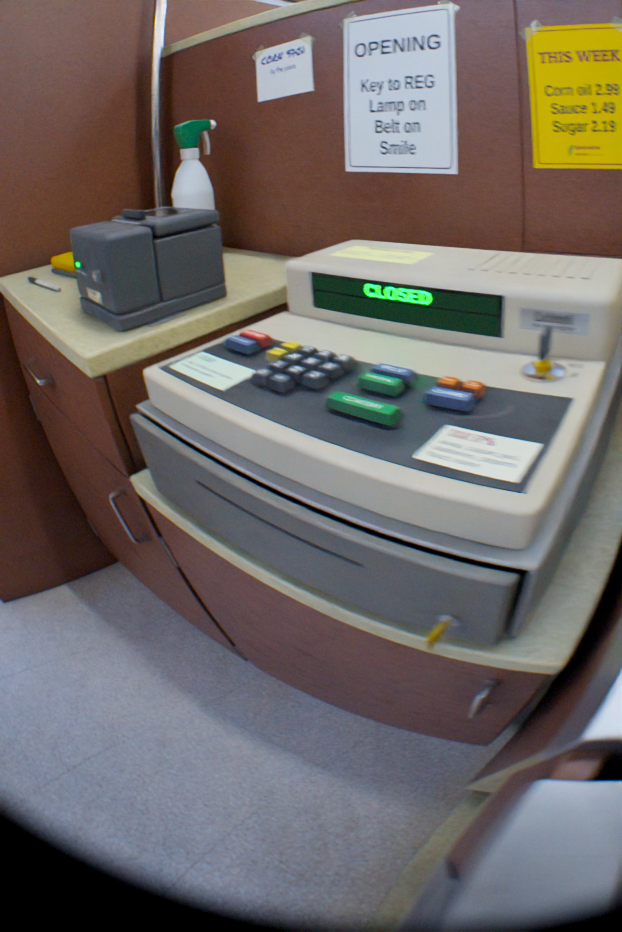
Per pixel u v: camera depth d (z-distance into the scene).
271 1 5.644
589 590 0.305
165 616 0.706
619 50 0.626
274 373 0.435
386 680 0.328
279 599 0.364
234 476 0.350
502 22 0.701
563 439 0.330
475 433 0.349
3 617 0.280
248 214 1.001
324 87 0.867
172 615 0.721
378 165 0.836
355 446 0.337
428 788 0.189
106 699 0.234
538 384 0.422
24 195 0.796
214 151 1.029
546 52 0.677
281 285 0.746
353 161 0.858
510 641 0.257
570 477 0.338
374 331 0.570
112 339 0.501
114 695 0.268
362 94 0.831
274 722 0.400
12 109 0.742
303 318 0.615
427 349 0.516
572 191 0.692
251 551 0.360
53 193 0.870
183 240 0.613
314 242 0.925
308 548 0.312
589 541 0.377
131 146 1.062
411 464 0.314
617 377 0.500
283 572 0.354
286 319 0.611
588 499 0.448
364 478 0.308
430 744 0.366
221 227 1.049
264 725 0.378
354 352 0.512
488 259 0.605
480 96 0.736
